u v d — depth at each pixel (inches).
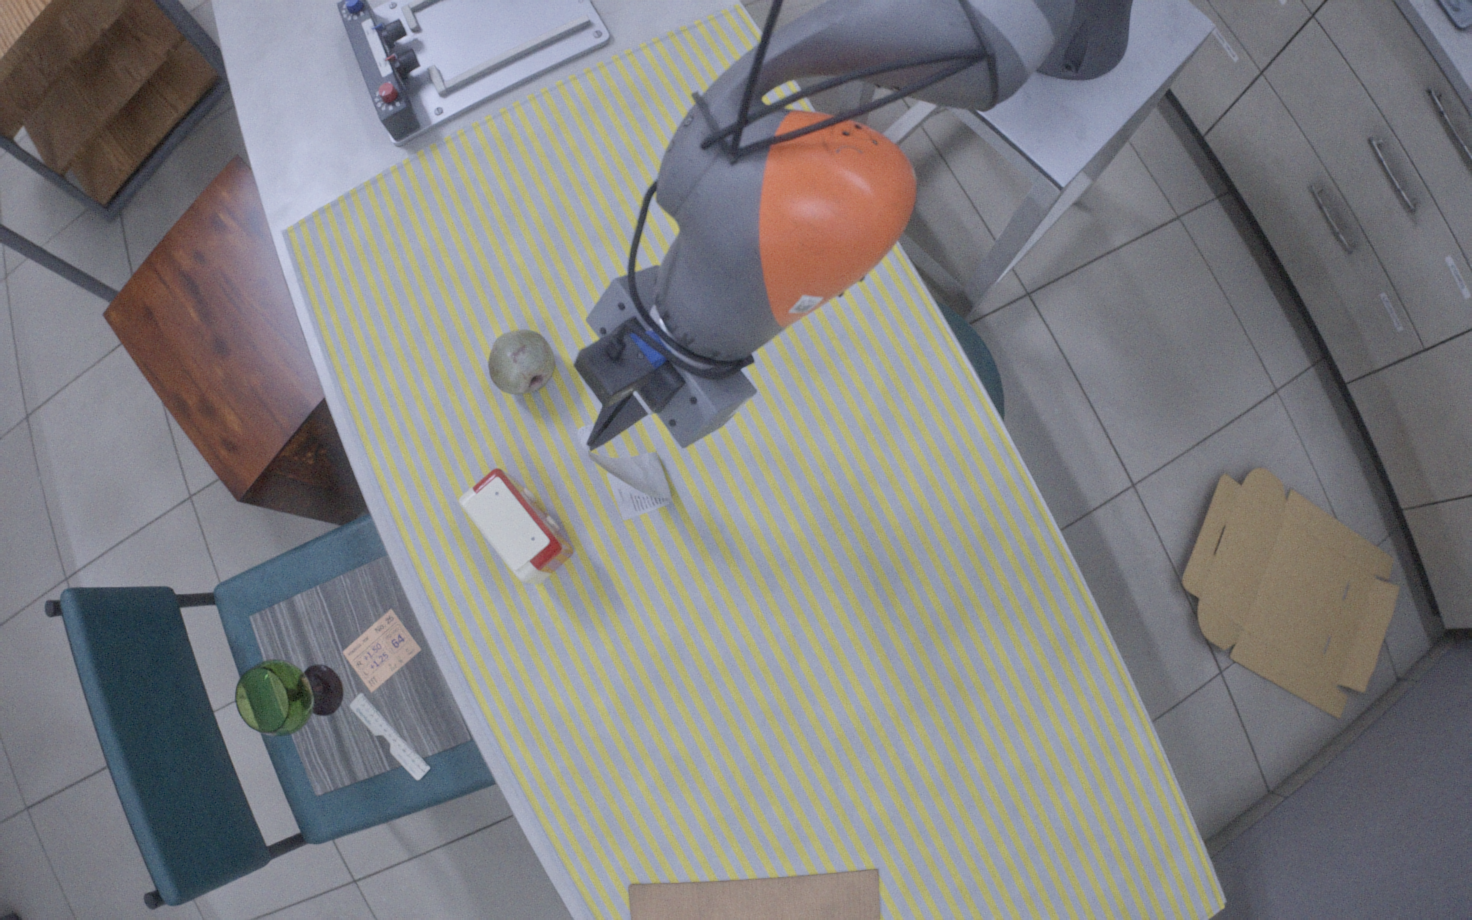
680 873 36.37
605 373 24.99
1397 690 63.40
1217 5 58.31
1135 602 67.06
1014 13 19.91
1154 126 74.04
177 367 46.55
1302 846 53.05
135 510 69.04
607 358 25.20
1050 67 44.17
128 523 68.85
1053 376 70.12
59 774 64.84
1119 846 36.17
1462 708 52.78
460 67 42.46
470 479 39.29
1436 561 60.90
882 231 21.50
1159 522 68.06
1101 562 67.63
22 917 62.00
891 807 36.76
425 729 47.23
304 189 41.90
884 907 35.98
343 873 63.92
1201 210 72.62
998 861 36.23
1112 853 36.13
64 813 64.19
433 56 42.63
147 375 46.51
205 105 74.64
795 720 37.46
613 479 39.18
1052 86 44.65
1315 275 63.80
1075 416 69.56
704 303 24.28
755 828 36.69
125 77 65.65
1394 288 55.06
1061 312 71.01
